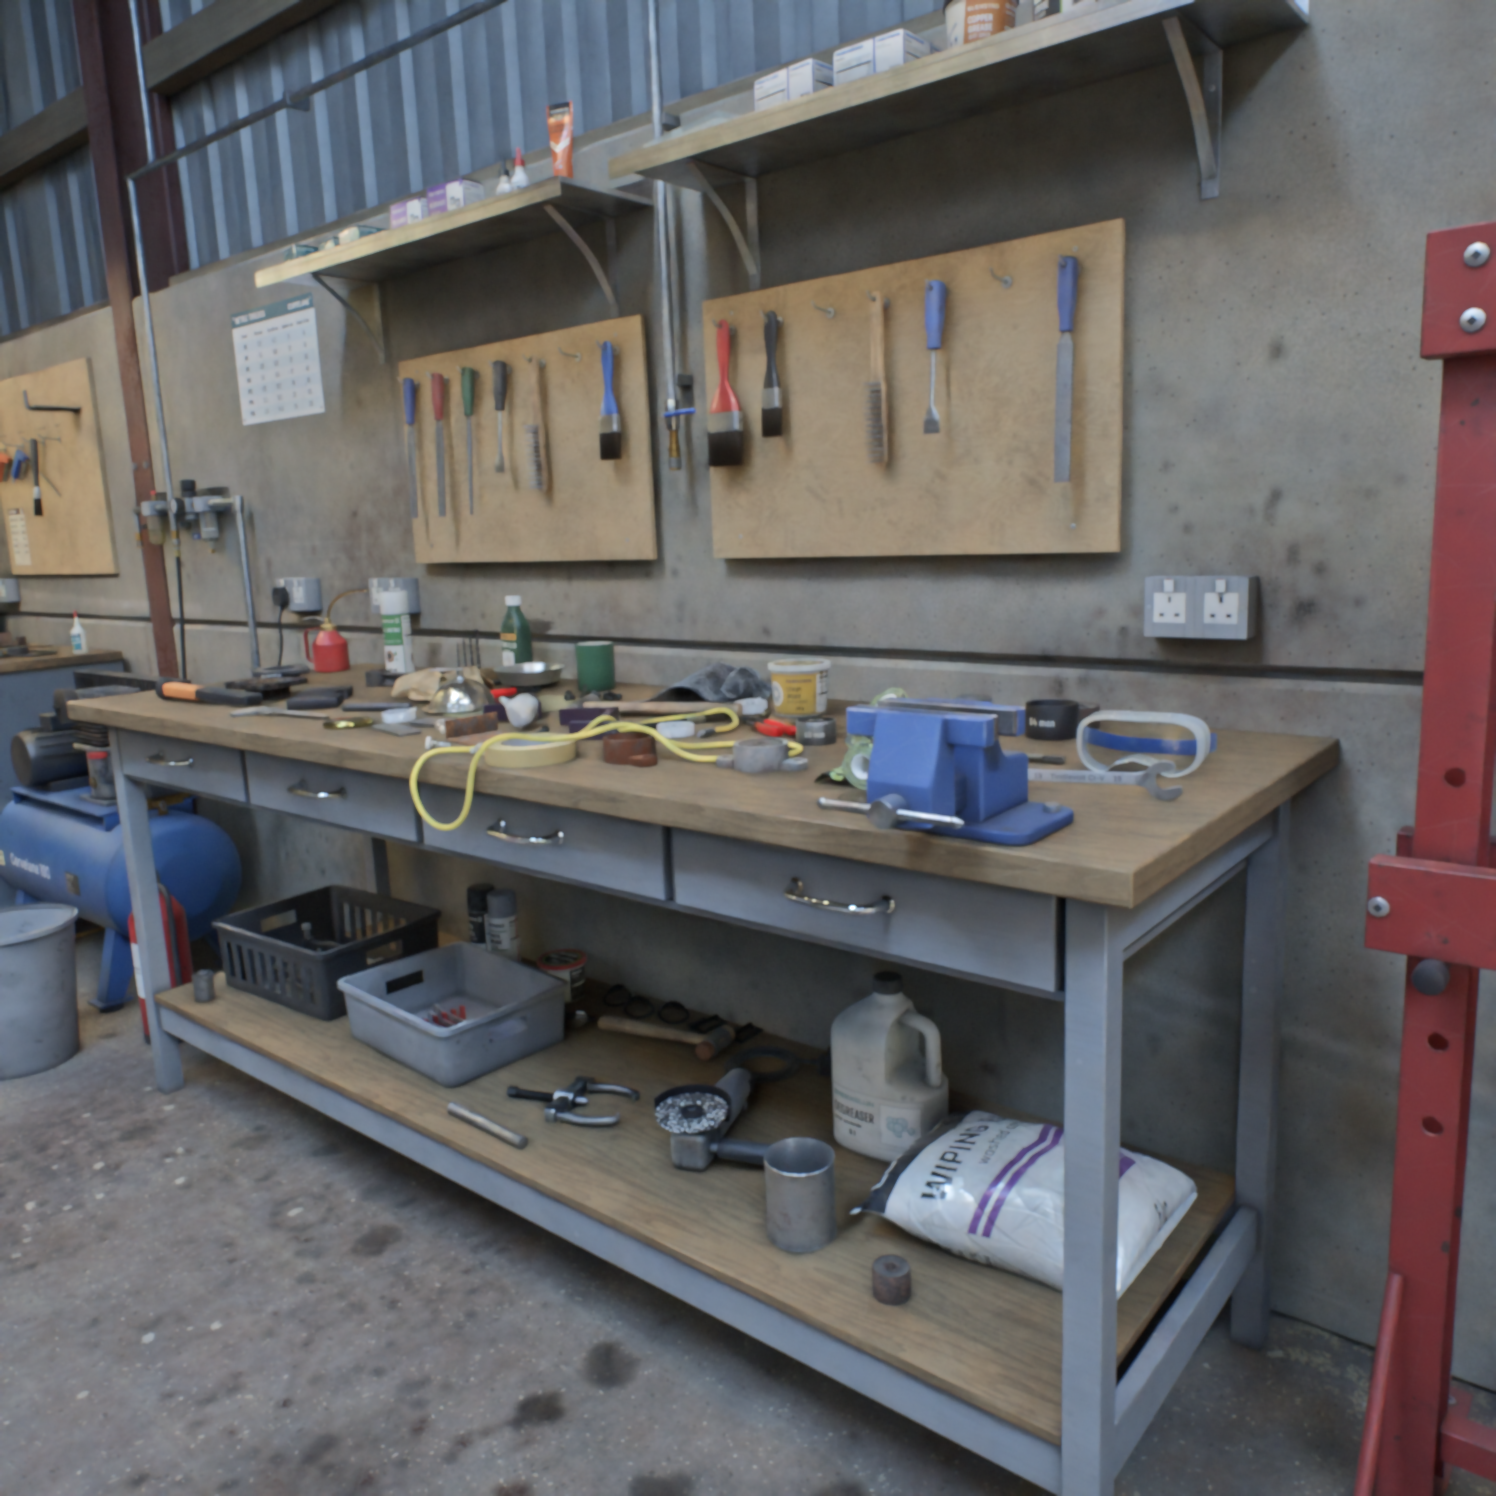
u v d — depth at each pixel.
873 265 1.980
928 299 1.842
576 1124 2.013
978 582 1.951
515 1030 2.392
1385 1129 1.682
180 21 3.571
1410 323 1.504
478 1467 1.598
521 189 2.138
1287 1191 1.787
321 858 3.445
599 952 2.718
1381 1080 1.675
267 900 3.696
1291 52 1.540
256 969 2.611
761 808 1.361
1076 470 1.777
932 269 1.873
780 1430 1.642
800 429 2.084
